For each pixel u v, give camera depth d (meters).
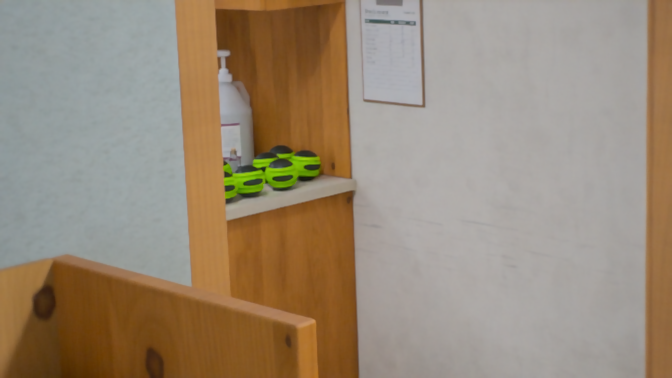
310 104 4.116
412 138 3.870
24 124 1.136
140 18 1.204
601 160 3.437
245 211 3.769
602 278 3.495
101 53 1.180
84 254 1.192
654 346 2.090
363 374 4.171
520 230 3.654
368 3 3.891
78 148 1.175
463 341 3.863
